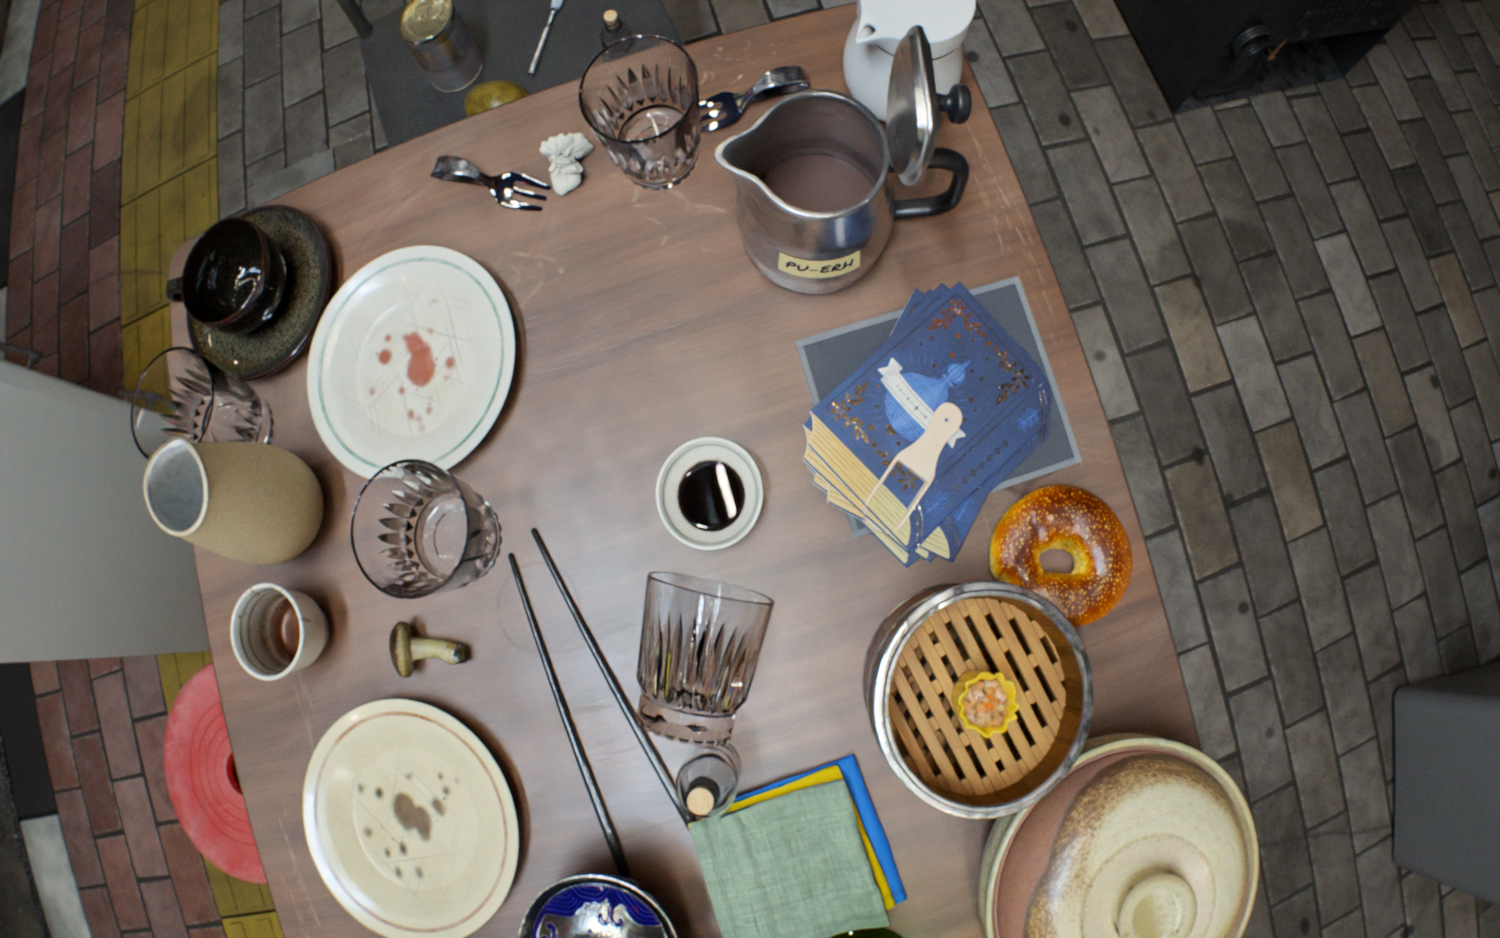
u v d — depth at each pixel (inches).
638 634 21.83
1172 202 54.85
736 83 24.31
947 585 21.53
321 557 22.27
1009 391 21.91
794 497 22.32
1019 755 19.44
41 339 55.22
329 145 56.95
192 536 17.21
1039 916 16.79
